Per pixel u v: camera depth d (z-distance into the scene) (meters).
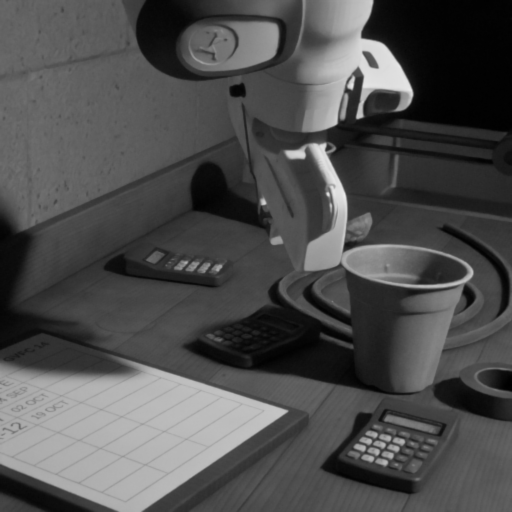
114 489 0.784
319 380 1.018
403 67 2.750
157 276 1.253
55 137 1.212
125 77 1.345
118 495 0.776
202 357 1.052
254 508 0.795
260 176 0.927
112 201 1.315
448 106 3.218
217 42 0.739
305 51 0.787
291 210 0.870
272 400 0.970
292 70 0.800
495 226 1.568
